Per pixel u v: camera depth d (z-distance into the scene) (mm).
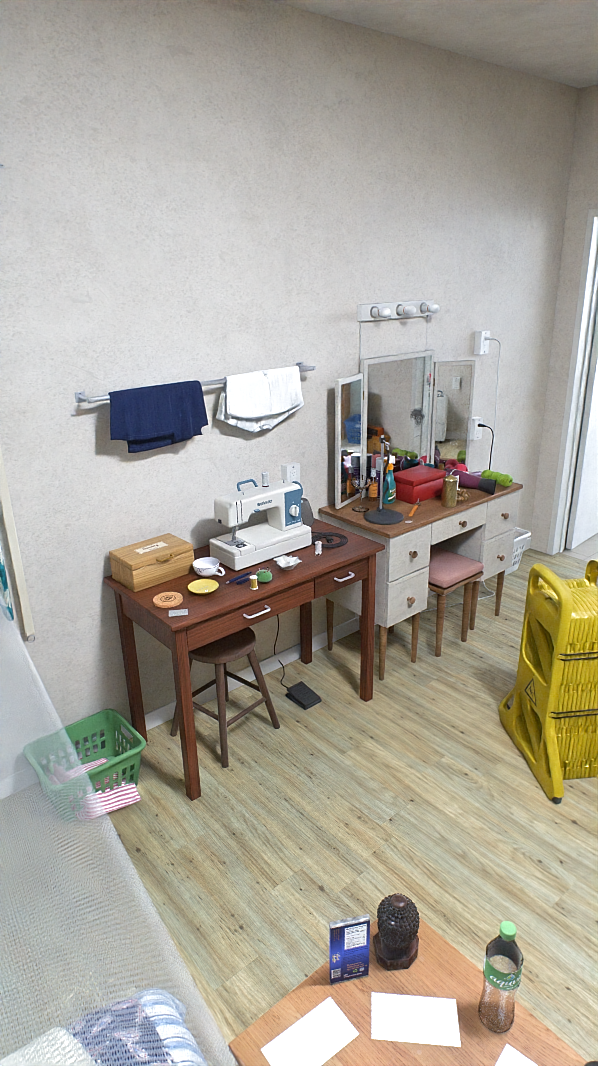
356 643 3459
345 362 3023
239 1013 1741
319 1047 1236
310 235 2714
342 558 2620
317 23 2477
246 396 2589
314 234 2725
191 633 2246
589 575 2504
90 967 1866
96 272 2201
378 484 3223
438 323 3359
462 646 3408
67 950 1914
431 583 3201
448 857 2192
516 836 2266
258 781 2541
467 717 2872
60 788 2255
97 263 2195
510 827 2303
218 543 2570
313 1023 1277
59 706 2543
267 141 2475
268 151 2489
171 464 2580
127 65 2089
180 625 2169
